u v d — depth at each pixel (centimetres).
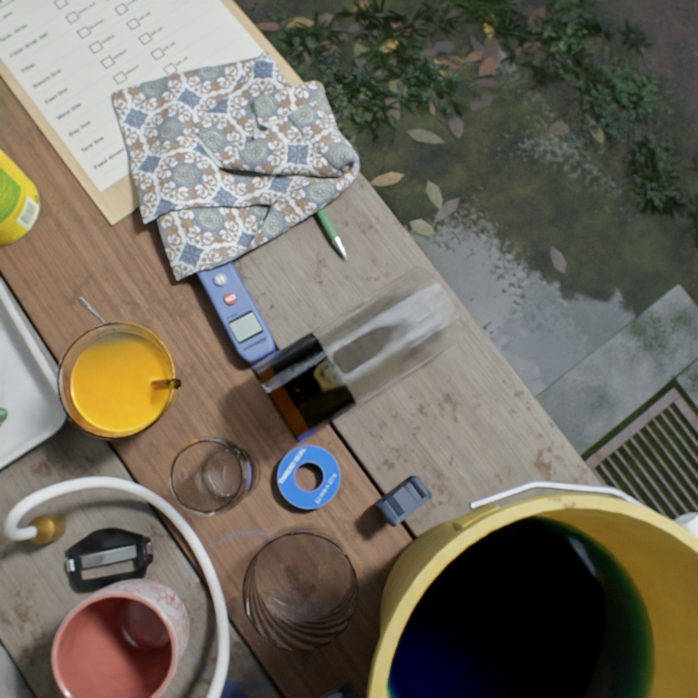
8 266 55.1
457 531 32.5
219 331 55.0
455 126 153.2
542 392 141.7
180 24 60.1
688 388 143.6
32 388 53.0
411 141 151.9
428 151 151.7
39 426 52.4
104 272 55.4
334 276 56.4
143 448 52.7
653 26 162.3
